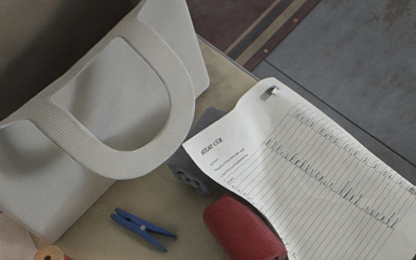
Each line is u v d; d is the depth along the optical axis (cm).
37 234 59.9
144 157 53.5
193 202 65.1
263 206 64.1
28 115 47.5
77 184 60.8
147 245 63.2
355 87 176.8
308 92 176.2
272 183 65.9
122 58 56.5
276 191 65.6
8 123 46.9
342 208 64.9
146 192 65.5
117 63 56.4
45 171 56.0
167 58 51.7
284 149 67.5
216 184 62.7
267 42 181.8
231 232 58.2
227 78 70.9
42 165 55.3
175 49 60.7
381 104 174.8
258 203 63.7
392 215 64.5
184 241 63.4
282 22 184.5
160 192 65.5
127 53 56.7
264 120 68.6
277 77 177.8
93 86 55.6
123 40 55.2
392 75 178.4
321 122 69.1
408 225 64.1
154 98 63.4
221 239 58.7
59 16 58.9
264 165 66.6
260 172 66.0
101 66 55.0
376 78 178.0
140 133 64.5
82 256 62.7
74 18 61.0
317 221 64.3
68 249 63.0
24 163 53.3
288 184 65.9
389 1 188.1
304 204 65.0
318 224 64.2
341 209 64.8
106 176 51.0
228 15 185.2
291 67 179.2
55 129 47.8
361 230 63.9
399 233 63.7
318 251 63.0
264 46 181.3
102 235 63.6
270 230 60.0
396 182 66.0
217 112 63.1
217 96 70.0
